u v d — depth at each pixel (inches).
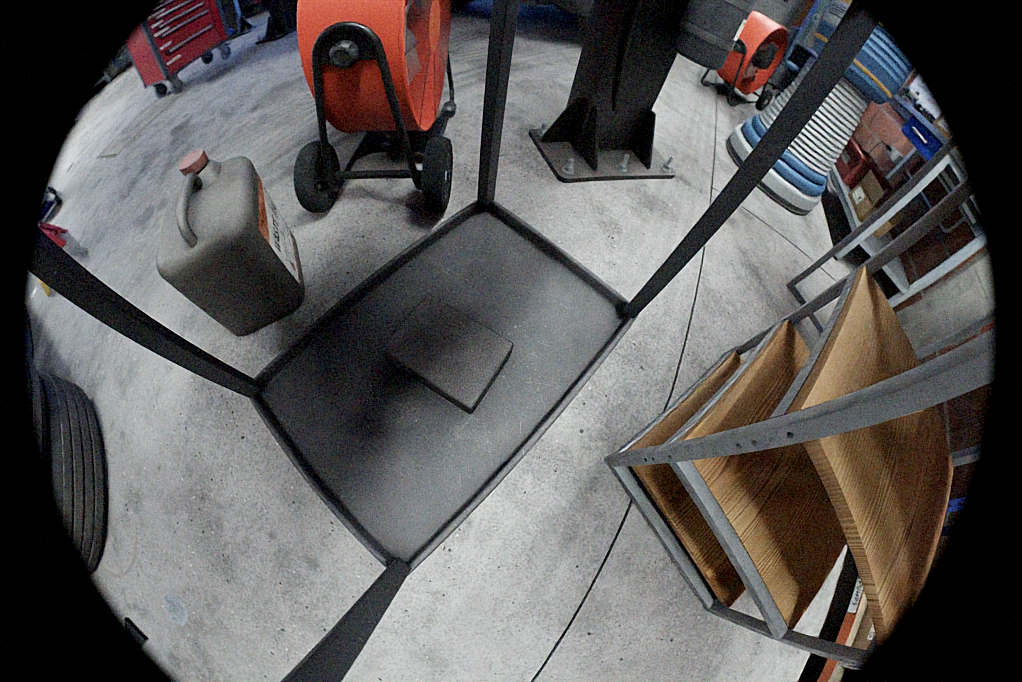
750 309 34.59
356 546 20.60
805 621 18.85
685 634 19.33
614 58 27.98
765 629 13.17
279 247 23.39
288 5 56.88
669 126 50.90
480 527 22.58
